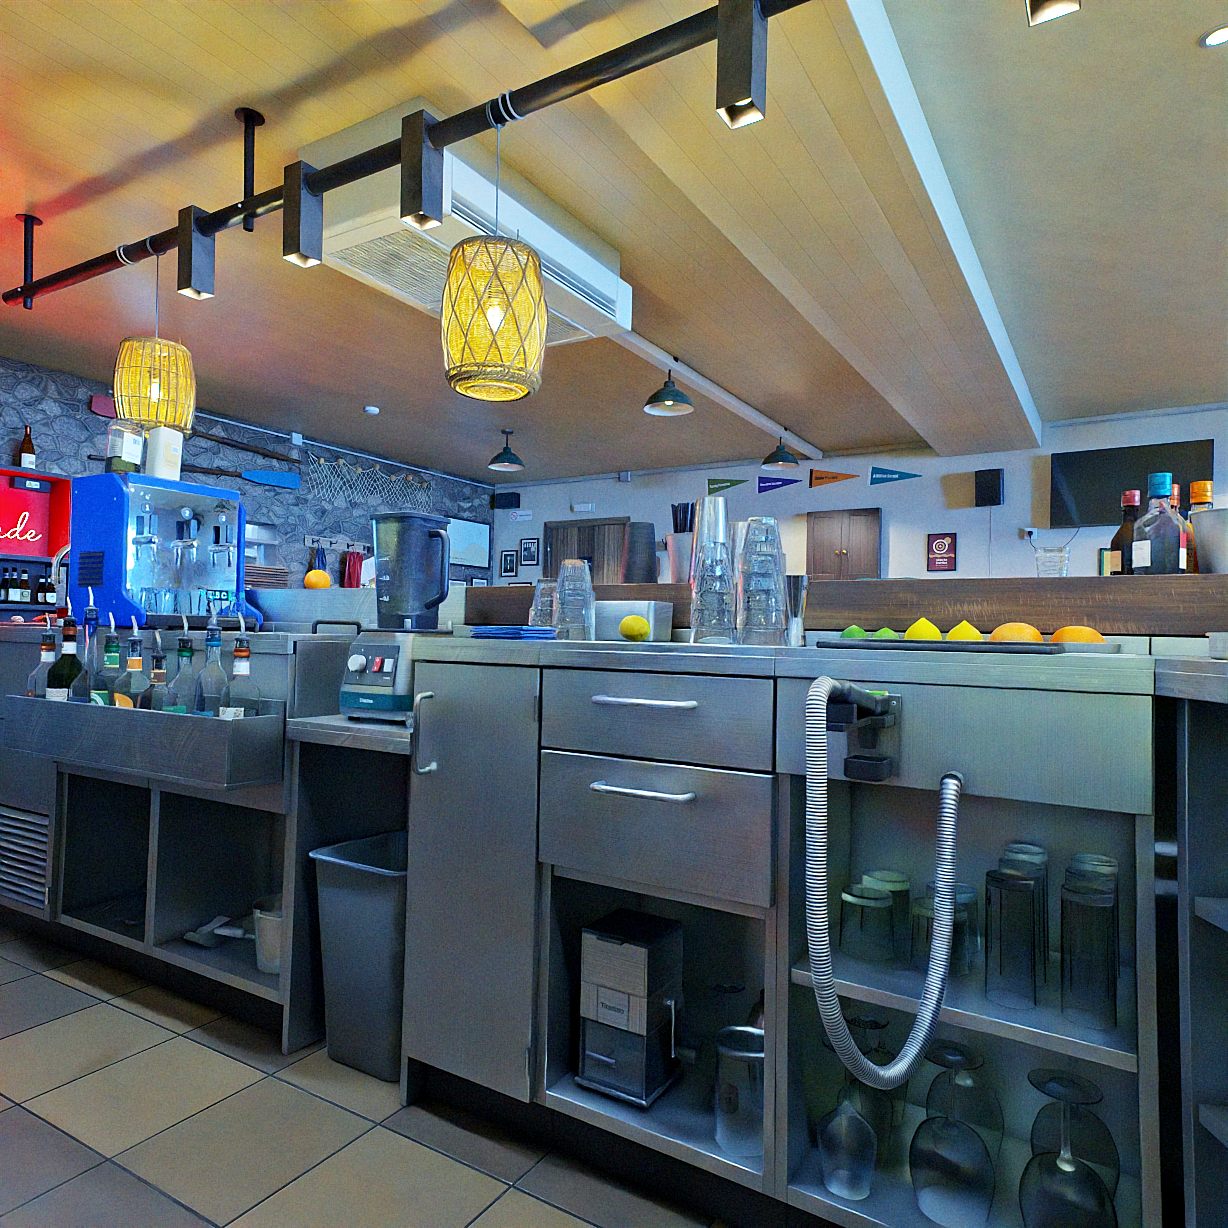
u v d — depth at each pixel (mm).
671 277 3872
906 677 1103
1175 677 924
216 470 6449
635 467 8252
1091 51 2466
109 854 2348
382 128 2702
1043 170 3065
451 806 1521
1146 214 3374
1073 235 3543
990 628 1374
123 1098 1609
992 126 2810
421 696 1527
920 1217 1138
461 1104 1574
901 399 5241
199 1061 1742
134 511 2141
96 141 2932
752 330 4516
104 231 3588
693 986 1620
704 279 3887
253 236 3580
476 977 1478
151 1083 1660
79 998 2030
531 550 9051
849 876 1464
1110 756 986
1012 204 3297
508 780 1454
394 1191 1352
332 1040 1745
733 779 1232
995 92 2641
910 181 2771
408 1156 1439
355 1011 1705
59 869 2261
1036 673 1024
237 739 1677
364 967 1687
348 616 2187
